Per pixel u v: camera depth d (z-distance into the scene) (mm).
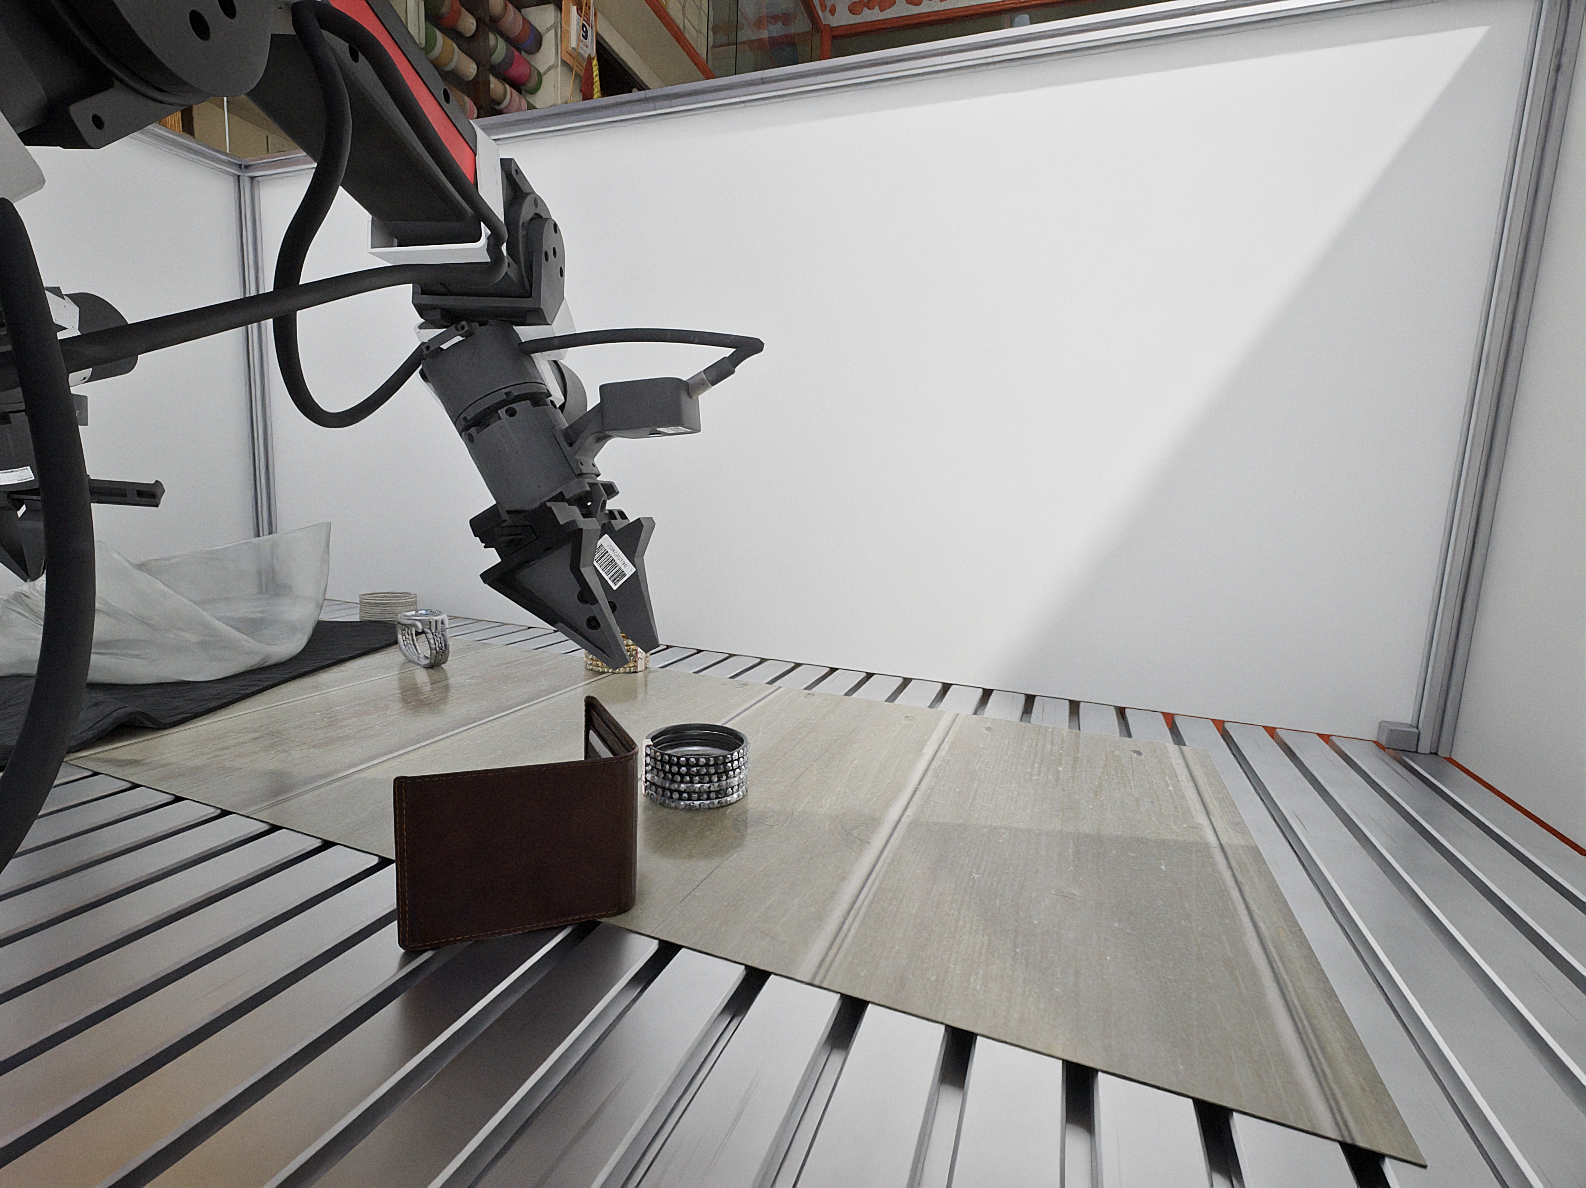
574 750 487
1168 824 415
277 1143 198
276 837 359
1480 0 511
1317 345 567
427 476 905
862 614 724
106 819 370
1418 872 374
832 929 303
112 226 828
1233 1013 263
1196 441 604
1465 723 536
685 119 731
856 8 3448
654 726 541
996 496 666
